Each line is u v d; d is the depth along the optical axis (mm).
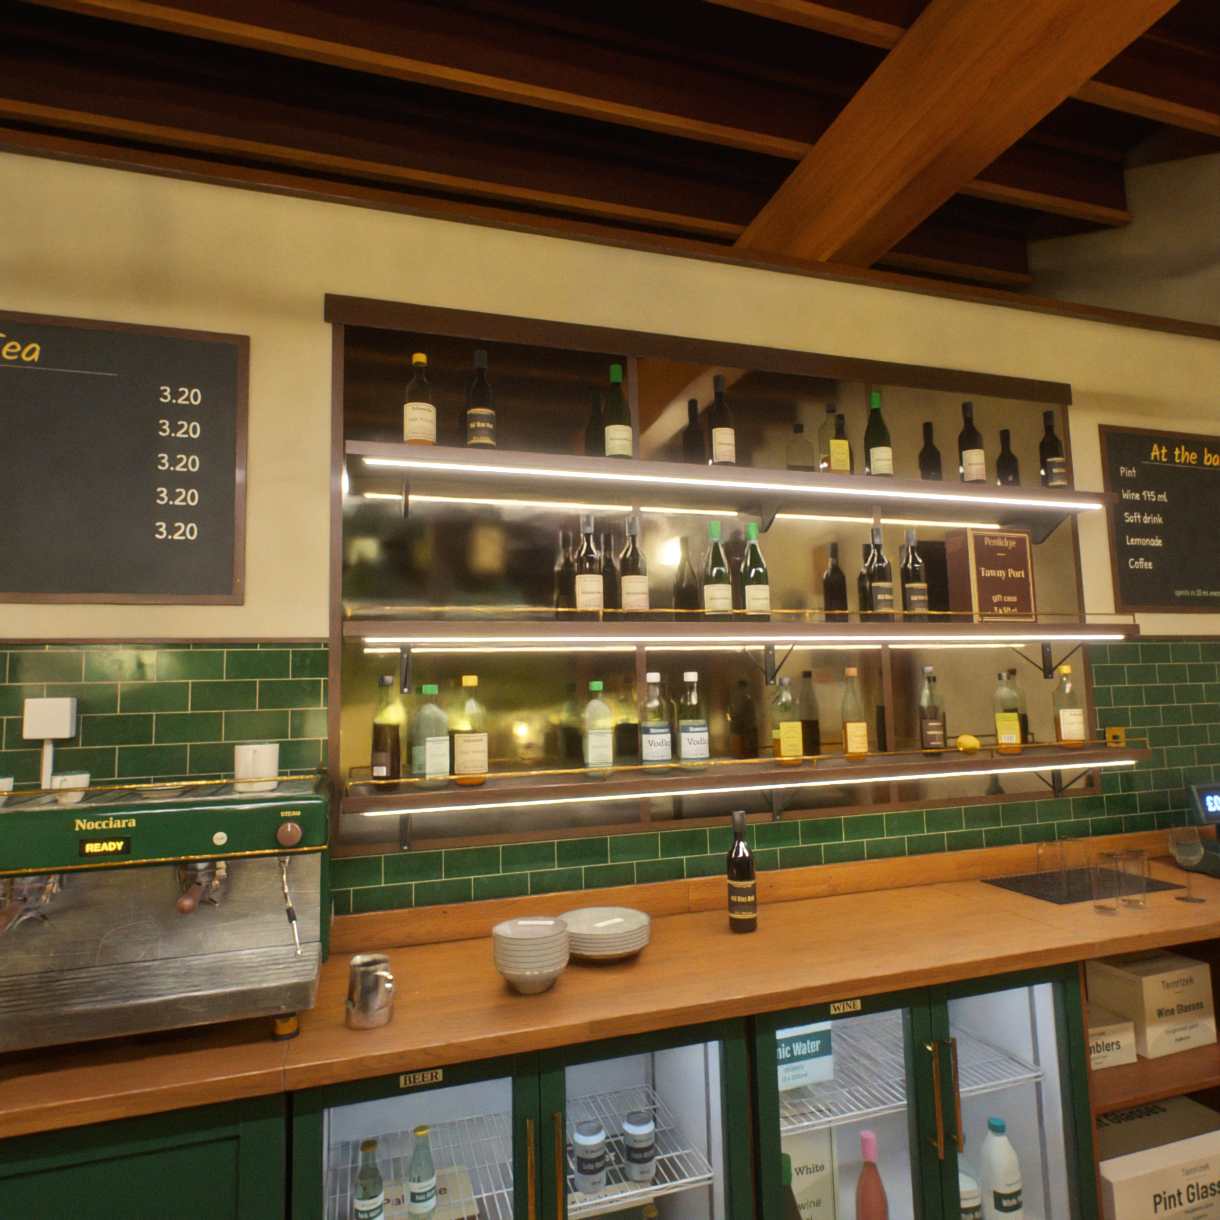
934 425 2666
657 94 3115
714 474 2173
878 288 2659
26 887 1393
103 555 1874
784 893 2299
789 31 3103
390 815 2011
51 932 1516
